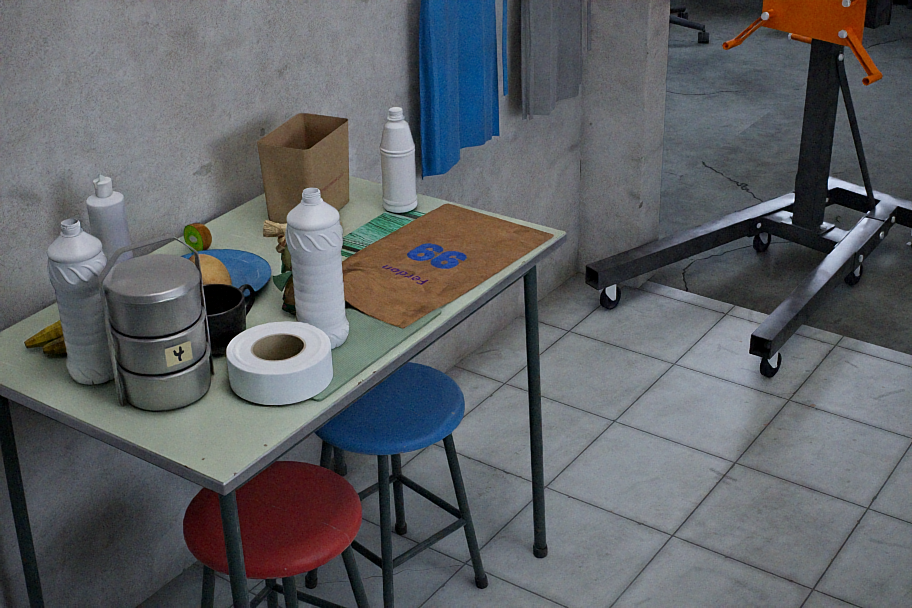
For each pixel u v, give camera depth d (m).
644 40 3.480
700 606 2.636
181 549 2.743
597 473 3.040
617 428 3.199
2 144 2.105
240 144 2.572
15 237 2.176
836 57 3.572
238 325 2.055
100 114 2.259
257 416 1.919
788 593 2.662
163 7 2.313
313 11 2.646
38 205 2.199
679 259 3.772
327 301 2.031
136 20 2.270
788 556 2.764
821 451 3.094
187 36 2.379
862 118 4.992
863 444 3.114
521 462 3.085
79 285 1.918
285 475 2.277
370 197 2.595
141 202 2.393
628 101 3.586
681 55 5.693
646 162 3.655
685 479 3.011
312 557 2.098
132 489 2.572
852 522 2.858
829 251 3.777
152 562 2.677
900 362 3.435
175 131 2.417
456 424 2.445
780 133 4.871
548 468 3.062
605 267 3.625
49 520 2.407
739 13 6.233
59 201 2.234
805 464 3.050
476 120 3.124
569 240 3.833
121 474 2.535
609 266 3.630
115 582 2.600
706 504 2.928
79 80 2.201
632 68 3.536
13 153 2.128
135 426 1.902
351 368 2.022
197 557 2.125
